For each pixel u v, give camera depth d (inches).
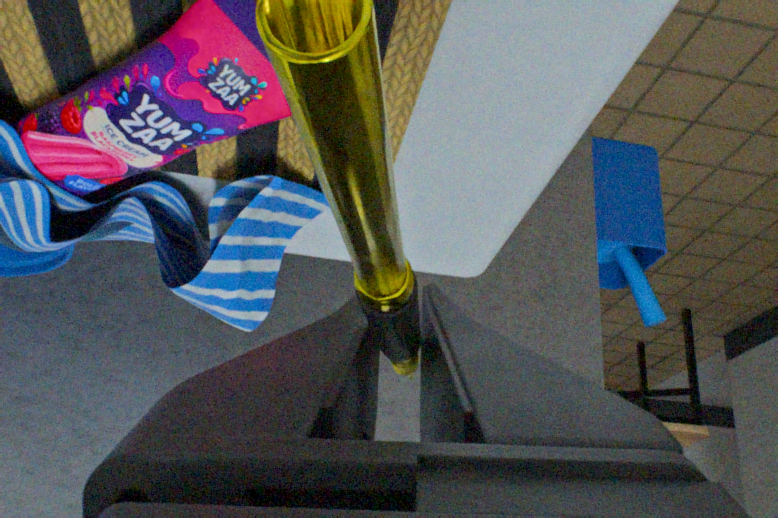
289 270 33.52
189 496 2.77
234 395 3.37
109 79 11.34
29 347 30.09
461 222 16.55
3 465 28.20
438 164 14.49
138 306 31.59
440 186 15.22
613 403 3.41
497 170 14.54
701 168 73.79
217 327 31.86
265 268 15.85
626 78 62.49
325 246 18.10
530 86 12.20
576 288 35.90
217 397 3.33
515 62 11.70
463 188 15.23
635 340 118.79
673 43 58.42
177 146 11.81
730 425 148.72
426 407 5.12
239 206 15.28
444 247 17.72
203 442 2.86
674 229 85.29
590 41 11.17
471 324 4.73
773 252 88.73
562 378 3.74
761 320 105.62
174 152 12.04
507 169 14.48
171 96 10.86
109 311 31.28
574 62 11.61
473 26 11.05
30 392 29.42
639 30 10.93
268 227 15.03
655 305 40.94
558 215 37.39
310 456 2.77
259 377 3.61
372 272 2.80
